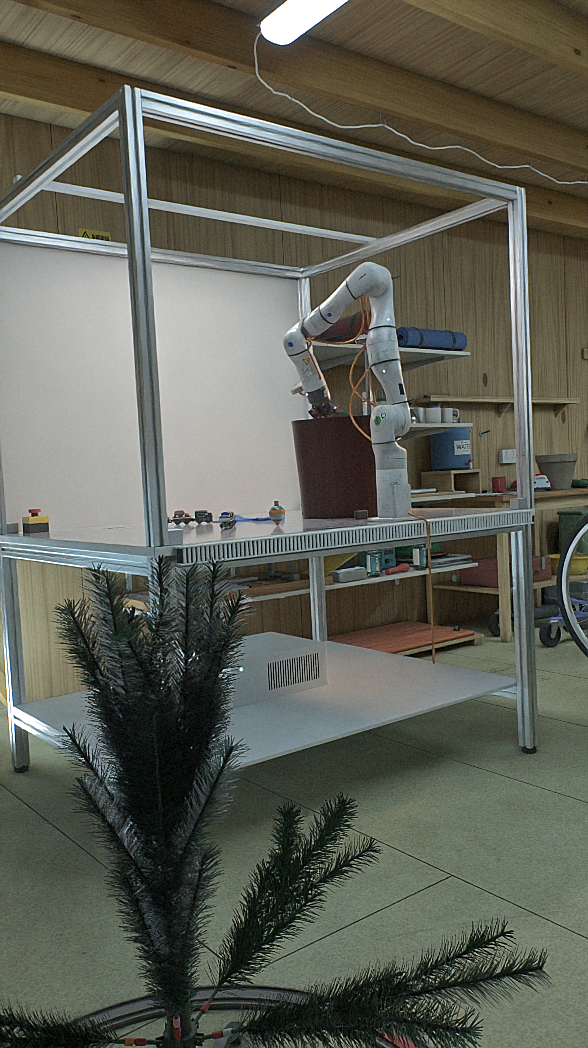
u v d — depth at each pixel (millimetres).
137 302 1910
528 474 2761
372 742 3014
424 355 4431
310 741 2316
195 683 1098
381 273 2447
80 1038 1097
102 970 1697
